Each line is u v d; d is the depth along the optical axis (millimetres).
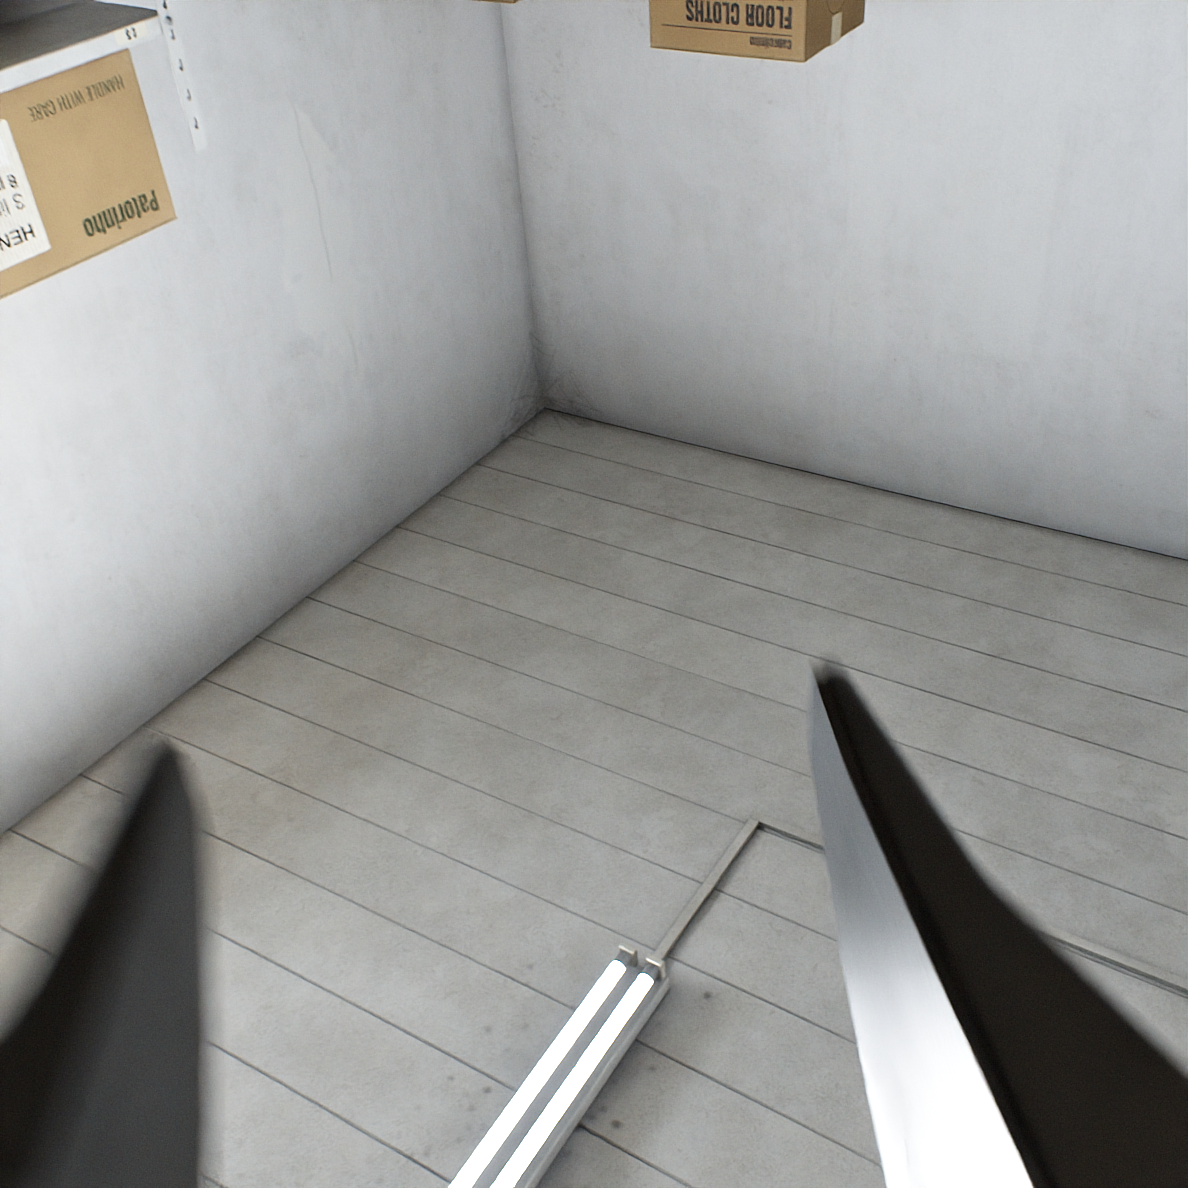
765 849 3049
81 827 3277
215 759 3425
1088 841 3008
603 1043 2604
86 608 3300
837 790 128
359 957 2901
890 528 3990
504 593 3884
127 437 3263
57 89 2393
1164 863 2949
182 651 3597
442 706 3519
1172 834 3013
